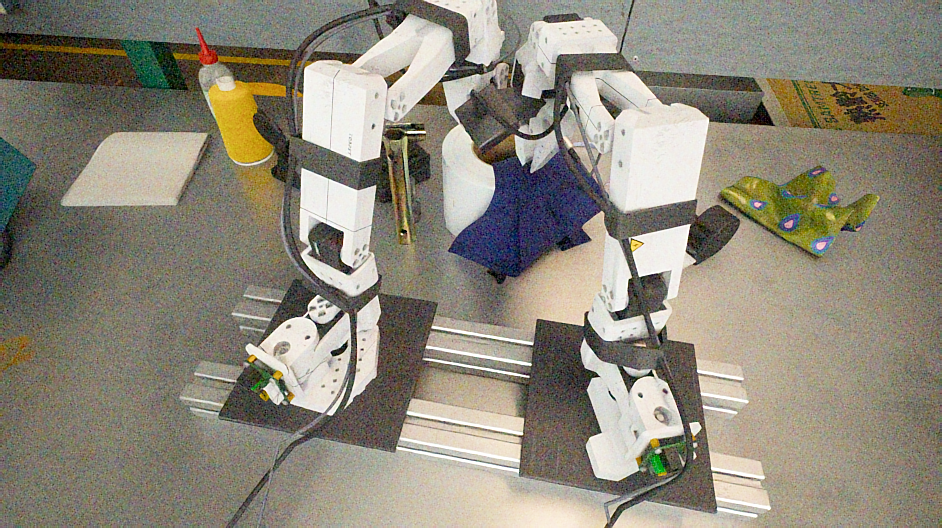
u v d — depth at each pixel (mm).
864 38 736
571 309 566
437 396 487
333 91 318
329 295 398
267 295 513
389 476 435
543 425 423
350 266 395
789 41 745
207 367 455
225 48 2754
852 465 457
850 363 531
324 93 322
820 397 502
